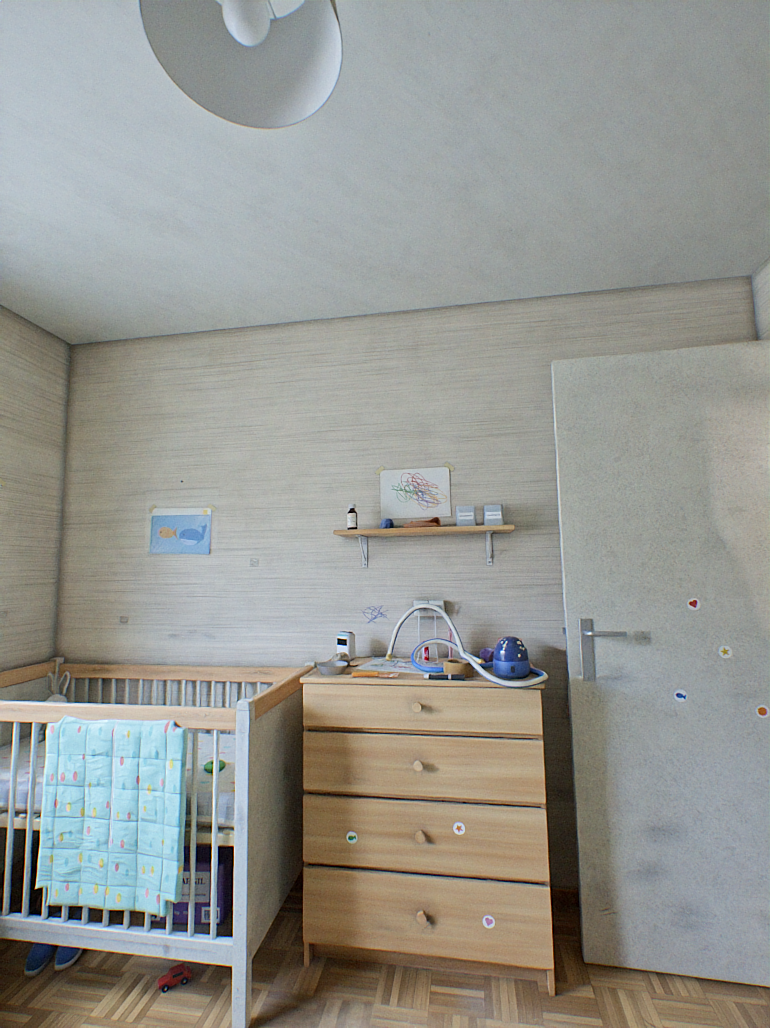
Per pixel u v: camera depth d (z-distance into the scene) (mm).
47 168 1404
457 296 2097
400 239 1729
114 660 2268
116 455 2373
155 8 650
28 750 1902
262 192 1505
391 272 1920
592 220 1650
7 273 1888
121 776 1483
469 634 2018
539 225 1670
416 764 1549
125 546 2316
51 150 1345
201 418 2317
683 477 1659
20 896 1960
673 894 1547
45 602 2276
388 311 2210
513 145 1352
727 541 1614
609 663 1648
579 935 1705
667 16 1040
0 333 2097
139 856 1454
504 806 1529
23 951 1673
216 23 745
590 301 2070
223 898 1787
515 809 1514
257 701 1516
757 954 1488
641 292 2039
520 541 2021
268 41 770
